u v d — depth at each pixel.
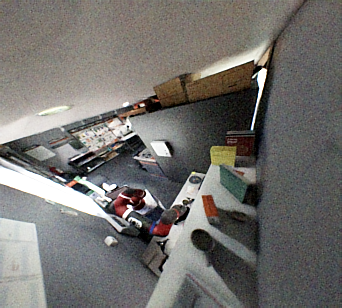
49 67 0.221
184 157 1.426
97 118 4.242
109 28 0.171
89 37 0.176
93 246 0.691
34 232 0.518
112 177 3.285
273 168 0.326
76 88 0.400
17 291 0.286
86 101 0.715
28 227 0.527
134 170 3.281
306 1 0.282
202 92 0.769
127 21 0.168
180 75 0.898
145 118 1.184
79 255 0.545
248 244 0.371
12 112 0.441
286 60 0.376
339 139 0.120
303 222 0.156
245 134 0.679
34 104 0.429
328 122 0.140
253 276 0.311
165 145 1.298
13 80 0.226
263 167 0.455
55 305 0.305
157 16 0.178
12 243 0.404
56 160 3.450
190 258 0.381
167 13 0.178
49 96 0.393
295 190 0.190
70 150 3.701
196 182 1.384
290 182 0.211
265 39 0.587
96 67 0.287
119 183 2.908
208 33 0.298
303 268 0.142
